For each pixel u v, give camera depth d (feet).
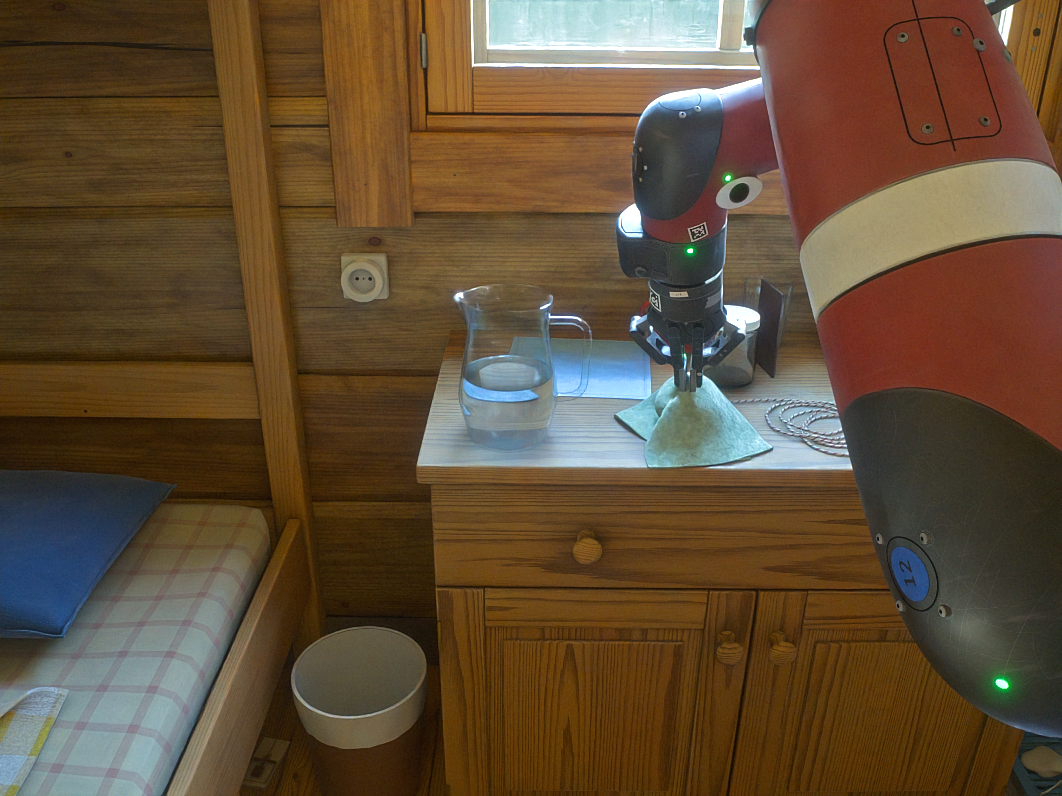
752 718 3.970
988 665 1.037
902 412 1.093
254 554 4.533
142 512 4.379
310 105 4.218
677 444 3.428
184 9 4.026
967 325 1.053
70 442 4.990
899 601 1.145
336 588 5.386
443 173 4.276
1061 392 1.008
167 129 4.255
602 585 3.669
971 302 1.056
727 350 3.259
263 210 4.244
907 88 1.133
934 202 1.093
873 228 1.132
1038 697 1.015
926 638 1.115
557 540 3.578
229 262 4.536
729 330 3.223
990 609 1.017
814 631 3.787
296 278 4.568
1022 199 1.083
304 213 4.439
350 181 4.288
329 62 4.057
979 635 1.033
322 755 4.357
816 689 3.903
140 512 4.366
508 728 4.021
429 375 4.820
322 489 5.096
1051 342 1.028
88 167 4.335
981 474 1.021
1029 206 1.083
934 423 1.061
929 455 1.064
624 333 4.607
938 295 1.074
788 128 1.267
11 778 3.121
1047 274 1.057
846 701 3.931
